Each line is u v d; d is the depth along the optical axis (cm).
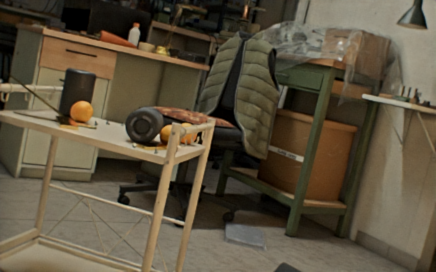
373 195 294.5
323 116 274.9
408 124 281.1
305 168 277.2
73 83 170.5
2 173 279.3
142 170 362.9
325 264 249.4
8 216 218.8
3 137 304.1
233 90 292.7
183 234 179.4
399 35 292.7
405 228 276.1
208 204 311.5
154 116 151.4
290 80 293.8
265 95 279.8
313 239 287.5
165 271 198.5
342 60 286.3
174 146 138.9
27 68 280.7
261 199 356.3
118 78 340.5
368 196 297.2
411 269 269.8
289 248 261.6
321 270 239.6
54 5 574.4
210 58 465.0
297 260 246.0
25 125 148.4
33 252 182.9
